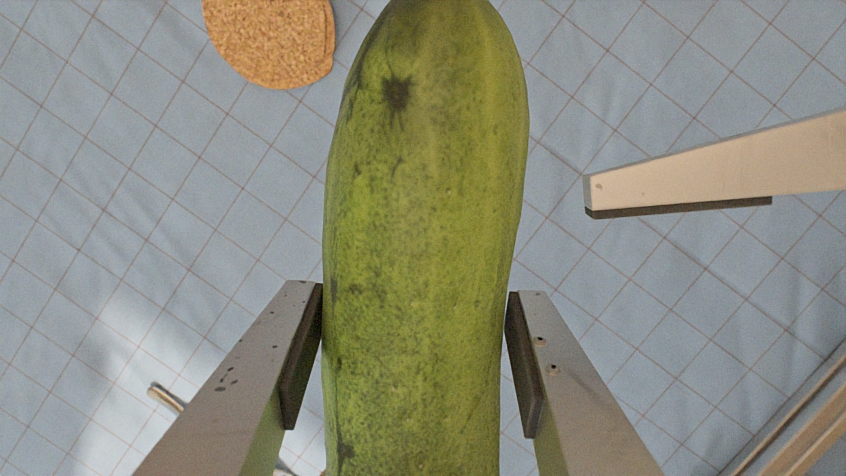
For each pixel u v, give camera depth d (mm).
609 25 378
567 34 380
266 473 80
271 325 96
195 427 74
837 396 384
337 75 392
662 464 431
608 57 382
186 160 408
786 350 411
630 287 408
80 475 457
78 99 404
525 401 91
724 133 387
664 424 425
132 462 452
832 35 373
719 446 426
